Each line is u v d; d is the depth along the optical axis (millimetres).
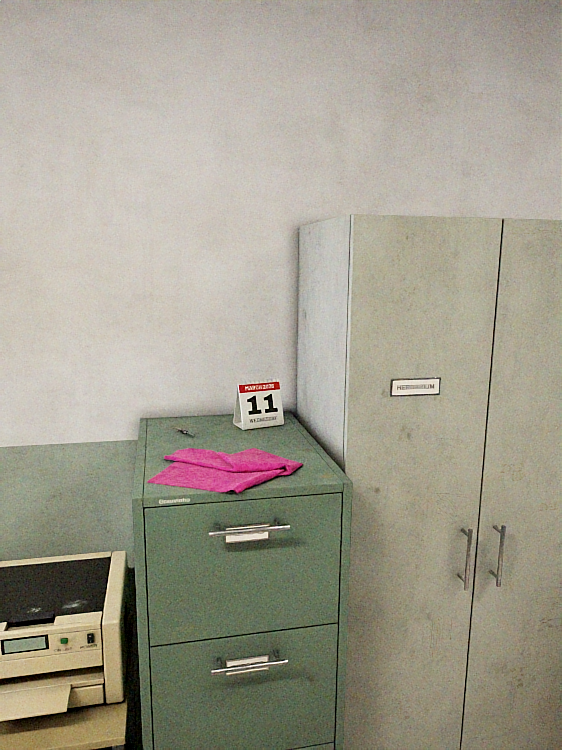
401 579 1474
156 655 1232
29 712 1300
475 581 1524
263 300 1770
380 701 1533
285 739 1344
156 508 1170
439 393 1392
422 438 1408
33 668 1363
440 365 1381
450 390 1399
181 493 1183
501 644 1583
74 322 1665
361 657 1493
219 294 1738
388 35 1698
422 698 1561
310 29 1649
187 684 1262
